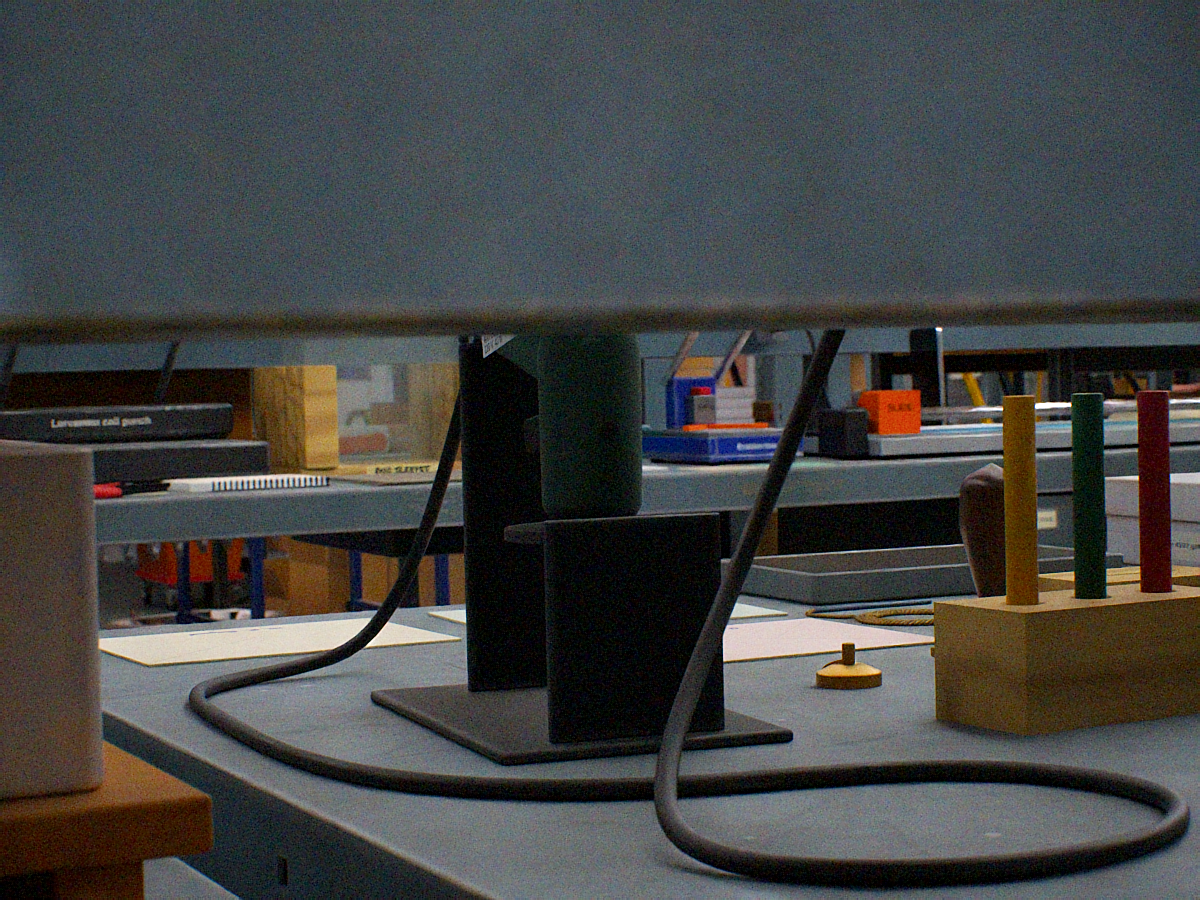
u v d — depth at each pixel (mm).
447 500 2541
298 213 322
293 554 8424
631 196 344
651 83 345
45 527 480
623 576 765
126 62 311
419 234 330
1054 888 554
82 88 309
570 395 785
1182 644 810
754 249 353
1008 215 373
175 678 977
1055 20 376
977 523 912
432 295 331
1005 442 802
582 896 558
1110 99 381
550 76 338
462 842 625
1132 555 1382
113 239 311
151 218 313
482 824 649
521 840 626
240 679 941
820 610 1166
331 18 324
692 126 348
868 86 361
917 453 2867
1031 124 374
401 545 3686
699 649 651
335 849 658
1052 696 782
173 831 476
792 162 356
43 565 480
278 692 927
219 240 317
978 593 922
